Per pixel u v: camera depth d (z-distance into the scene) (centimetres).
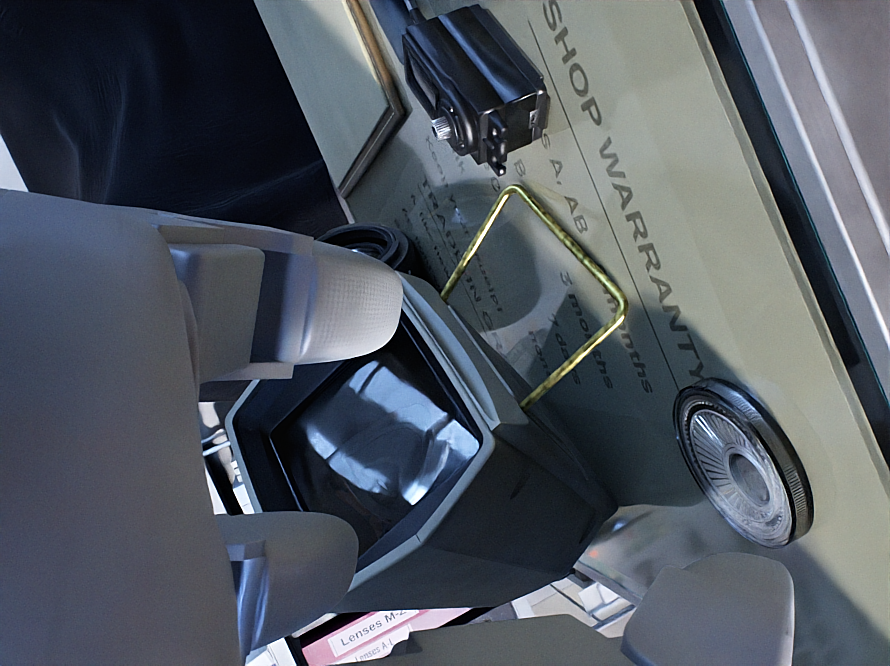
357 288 15.9
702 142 17.8
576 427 33.0
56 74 127.1
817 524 20.0
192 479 5.4
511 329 35.3
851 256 15.3
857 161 15.4
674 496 27.1
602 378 28.4
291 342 15.1
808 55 15.3
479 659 7.2
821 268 17.3
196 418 6.1
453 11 24.5
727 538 24.8
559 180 24.9
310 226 118.5
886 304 15.4
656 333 23.3
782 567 11.5
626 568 34.8
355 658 124.2
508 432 24.3
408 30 24.1
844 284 15.8
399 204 44.1
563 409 33.6
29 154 136.3
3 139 137.1
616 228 22.9
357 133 43.2
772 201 18.0
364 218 54.3
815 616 22.0
